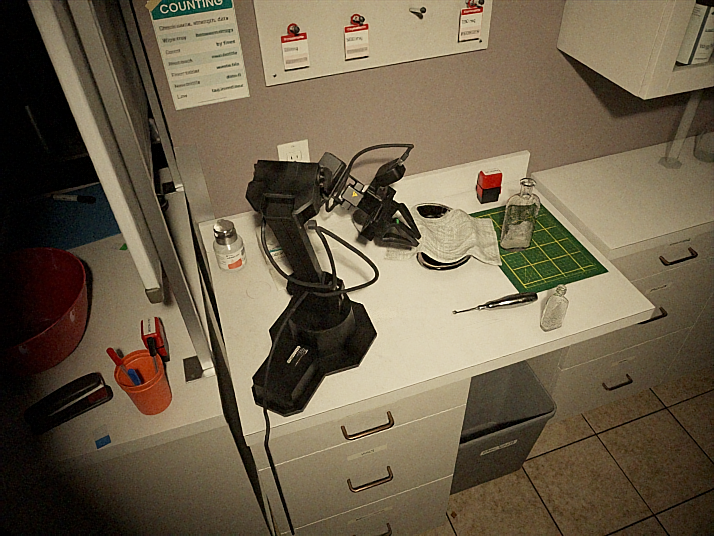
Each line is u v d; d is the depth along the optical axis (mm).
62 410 984
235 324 1135
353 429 1085
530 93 1330
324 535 1380
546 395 1607
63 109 4024
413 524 1526
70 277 1127
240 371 1046
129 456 988
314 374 1013
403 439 1178
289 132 1193
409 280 1210
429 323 1116
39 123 1575
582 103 1403
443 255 1255
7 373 988
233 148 1175
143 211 787
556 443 1893
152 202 782
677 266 1441
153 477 1055
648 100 1470
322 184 758
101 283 1244
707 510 1692
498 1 1147
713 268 1514
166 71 1024
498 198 1406
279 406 968
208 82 1064
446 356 1052
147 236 785
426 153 1348
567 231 1307
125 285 1235
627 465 1819
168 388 982
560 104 1382
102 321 1156
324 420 993
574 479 1794
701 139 1605
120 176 682
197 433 991
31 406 950
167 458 1029
